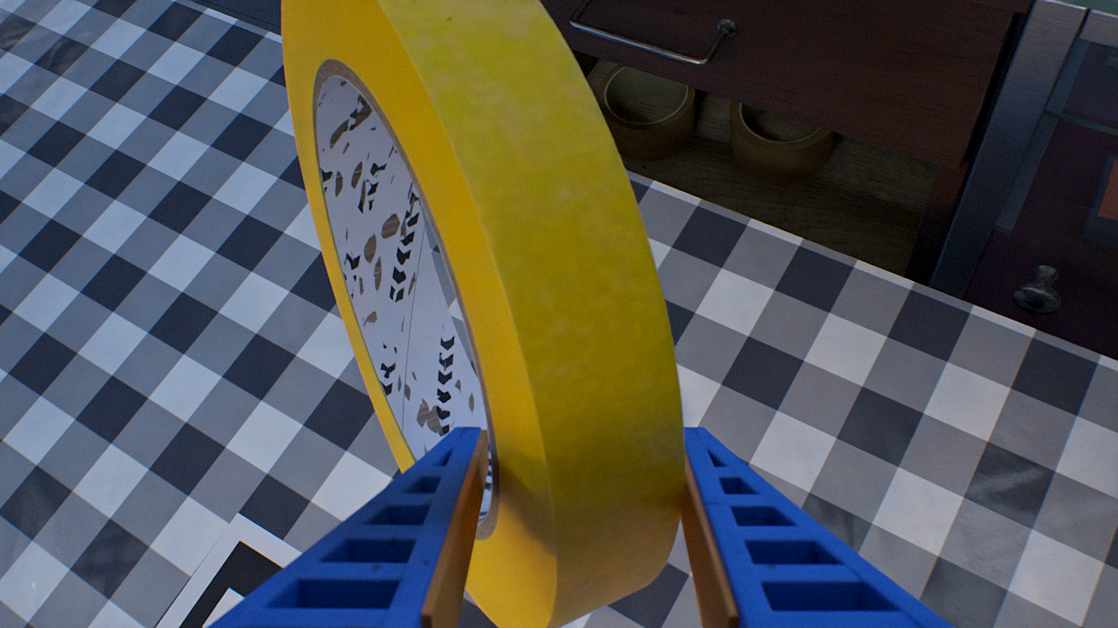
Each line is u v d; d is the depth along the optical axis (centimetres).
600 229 10.7
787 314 52.9
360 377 55.2
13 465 56.1
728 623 8.6
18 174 68.1
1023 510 45.7
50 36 75.1
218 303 59.5
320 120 16.6
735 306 53.6
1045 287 60.0
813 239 85.2
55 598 51.5
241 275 60.3
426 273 19.7
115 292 61.3
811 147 84.7
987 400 48.6
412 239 19.4
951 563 45.1
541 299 10.4
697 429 13.8
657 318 11.0
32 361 59.6
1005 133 53.1
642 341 10.9
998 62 51.3
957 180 62.2
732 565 9.4
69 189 66.5
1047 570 44.2
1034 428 47.6
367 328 19.2
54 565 52.4
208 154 66.0
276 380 56.1
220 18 72.9
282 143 65.4
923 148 58.4
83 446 55.9
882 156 88.3
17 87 72.8
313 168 18.4
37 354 59.8
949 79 52.8
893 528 46.3
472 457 12.8
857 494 47.4
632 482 11.5
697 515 10.9
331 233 18.8
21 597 51.8
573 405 10.7
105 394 57.5
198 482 53.6
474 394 19.2
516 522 12.8
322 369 55.9
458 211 10.8
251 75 69.2
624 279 10.8
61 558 52.6
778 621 8.4
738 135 86.6
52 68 73.2
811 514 47.2
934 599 44.4
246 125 66.8
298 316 58.1
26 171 68.1
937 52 51.6
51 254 63.8
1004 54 51.9
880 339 51.2
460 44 10.9
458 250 11.3
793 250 54.8
